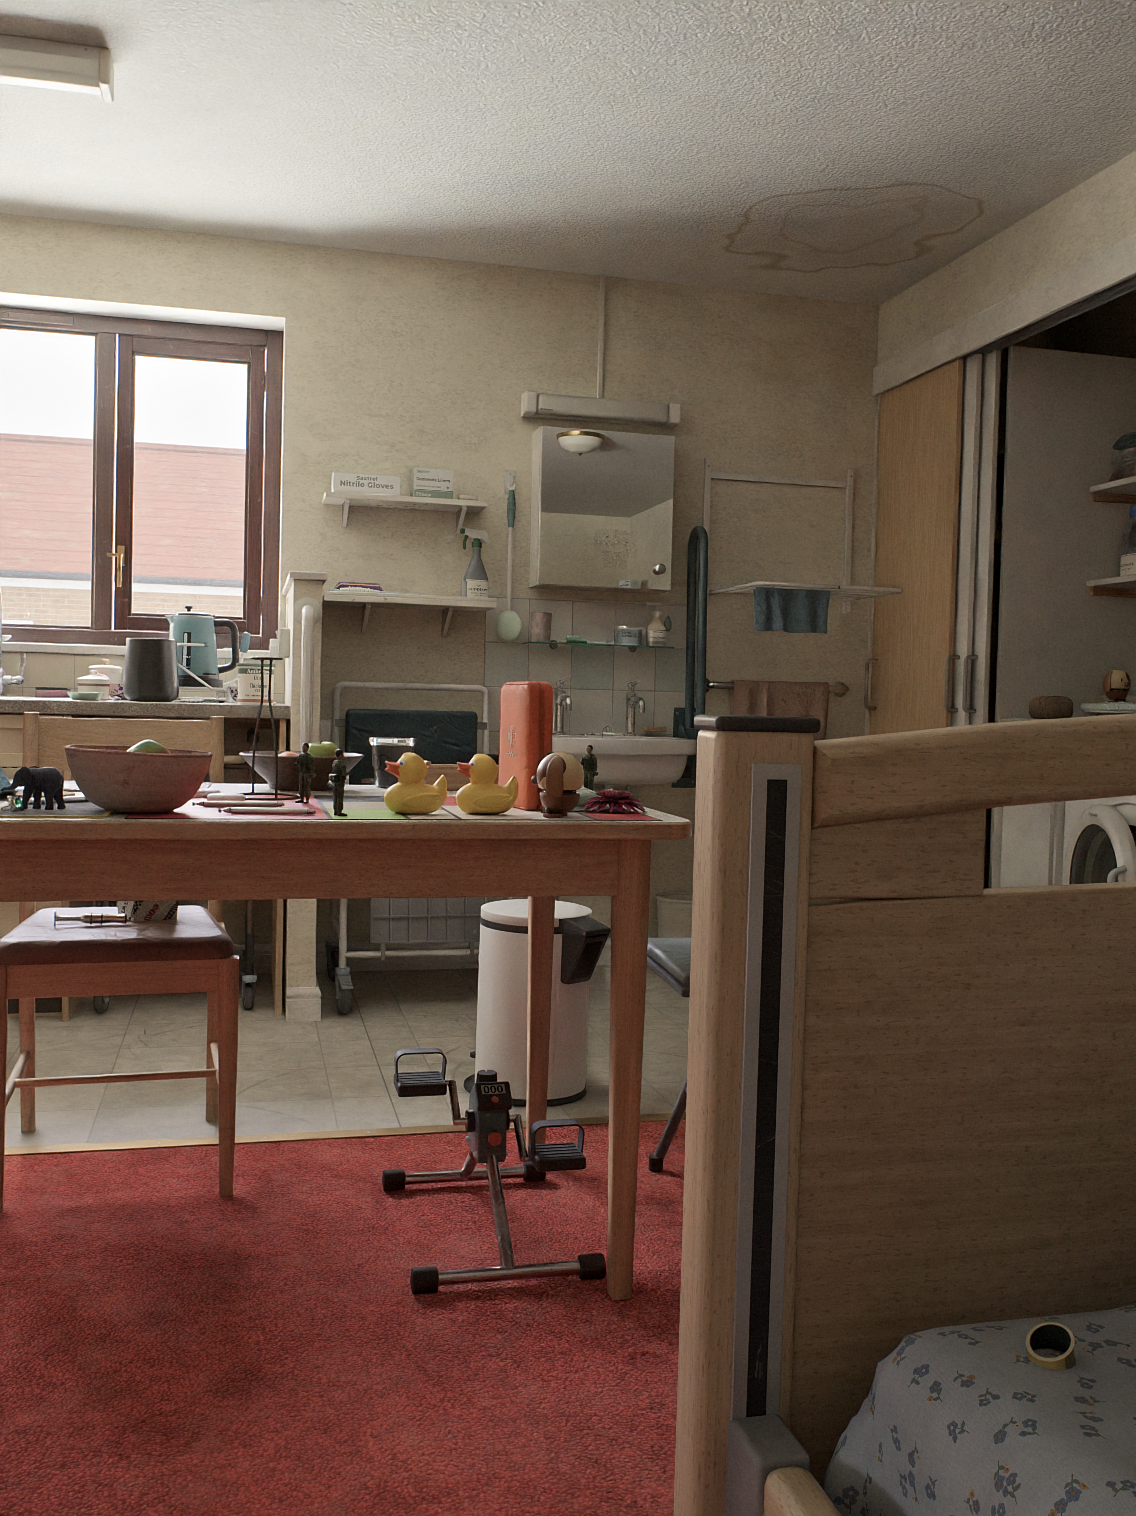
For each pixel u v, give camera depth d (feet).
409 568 14.269
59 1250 6.977
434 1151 8.678
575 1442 5.297
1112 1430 1.803
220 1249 7.052
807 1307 2.304
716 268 14.291
